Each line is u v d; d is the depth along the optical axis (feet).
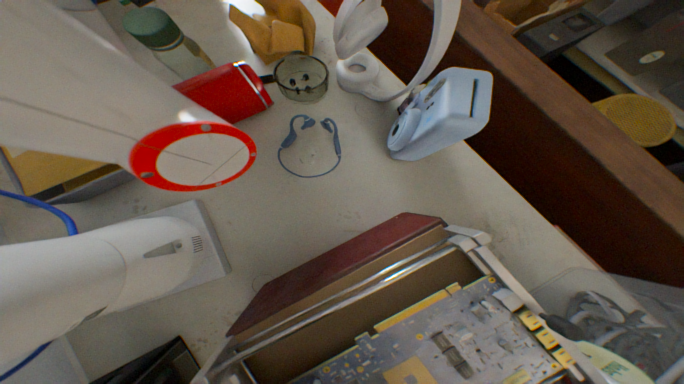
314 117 0.858
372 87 0.856
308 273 0.584
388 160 0.820
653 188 0.636
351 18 0.569
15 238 0.750
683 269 0.662
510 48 0.741
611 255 0.832
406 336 0.364
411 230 0.520
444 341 0.359
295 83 0.837
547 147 0.763
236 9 0.680
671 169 1.568
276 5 0.758
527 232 0.764
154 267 0.522
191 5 1.058
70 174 0.652
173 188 0.325
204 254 0.689
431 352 0.359
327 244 0.751
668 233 0.634
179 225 0.661
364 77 0.774
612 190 0.681
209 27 1.029
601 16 2.822
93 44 0.171
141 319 0.697
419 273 0.466
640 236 0.702
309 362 0.429
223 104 0.654
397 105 0.872
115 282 0.437
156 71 0.900
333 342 0.437
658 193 0.632
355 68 0.834
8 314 0.292
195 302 0.709
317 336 0.439
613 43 2.788
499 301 0.369
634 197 0.644
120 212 0.771
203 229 0.709
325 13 0.971
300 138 0.838
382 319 0.446
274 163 0.815
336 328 0.442
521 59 0.732
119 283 0.445
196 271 0.677
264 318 0.450
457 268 0.469
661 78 2.677
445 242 0.481
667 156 3.417
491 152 0.992
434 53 0.504
